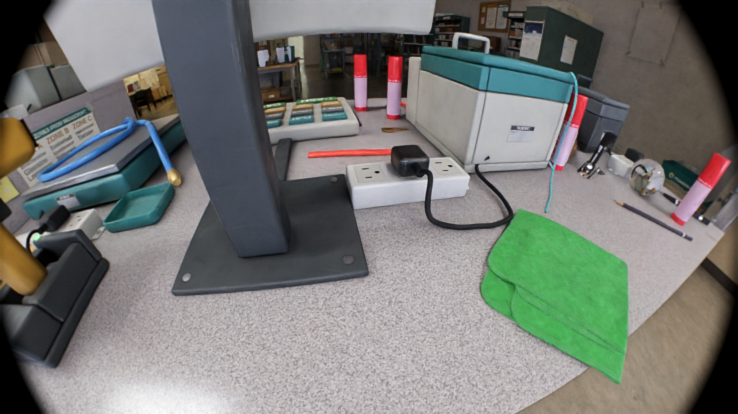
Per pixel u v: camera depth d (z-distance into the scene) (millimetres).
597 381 703
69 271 134
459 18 3847
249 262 200
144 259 204
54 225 185
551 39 1665
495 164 323
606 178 346
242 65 112
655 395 555
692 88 951
